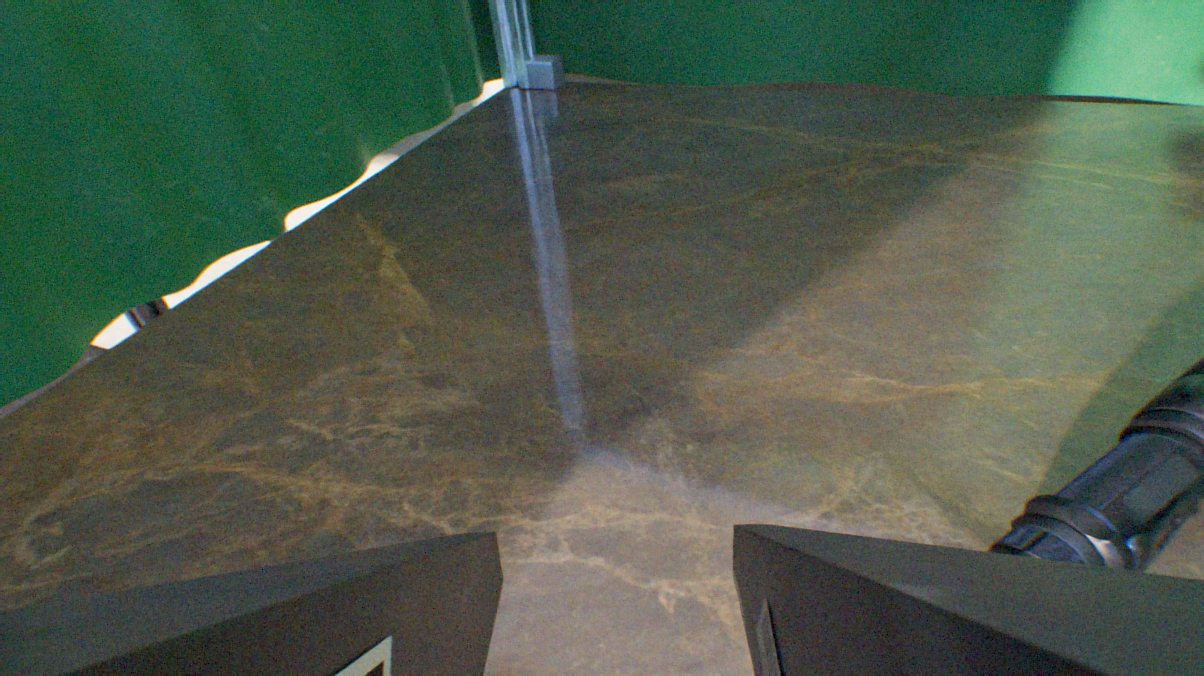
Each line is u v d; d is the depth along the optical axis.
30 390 0.338
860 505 0.241
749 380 0.298
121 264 0.382
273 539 0.252
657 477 0.259
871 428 0.269
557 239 0.417
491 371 0.319
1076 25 0.498
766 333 0.324
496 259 0.404
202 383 0.332
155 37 0.365
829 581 0.054
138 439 0.303
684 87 0.628
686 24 0.597
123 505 0.273
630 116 0.579
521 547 0.239
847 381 0.292
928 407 0.276
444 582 0.080
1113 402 0.270
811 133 0.514
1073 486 0.212
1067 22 0.498
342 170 0.501
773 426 0.275
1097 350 0.294
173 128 0.389
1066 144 0.458
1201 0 0.459
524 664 0.206
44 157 0.340
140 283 0.392
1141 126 0.469
